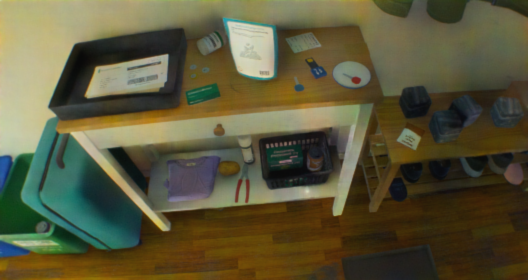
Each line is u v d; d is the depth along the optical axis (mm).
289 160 1336
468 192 1562
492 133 1189
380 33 1053
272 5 932
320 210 1530
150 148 1344
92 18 885
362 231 1471
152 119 814
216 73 890
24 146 1336
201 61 918
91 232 1200
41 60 977
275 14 959
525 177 1515
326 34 973
